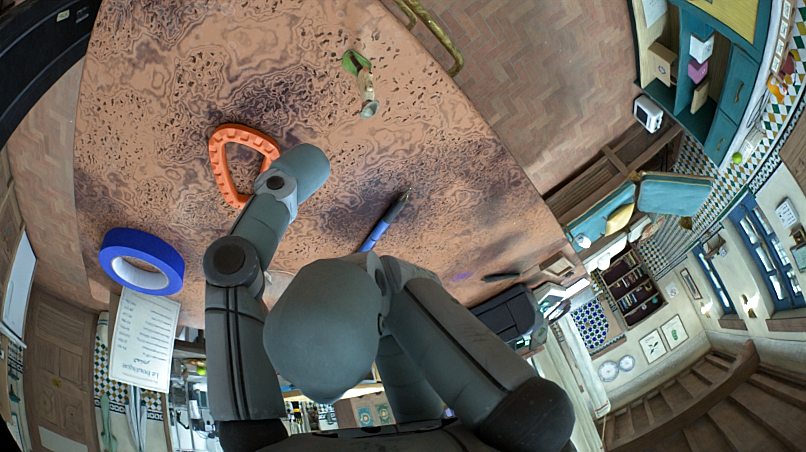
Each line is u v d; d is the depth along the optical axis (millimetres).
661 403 2484
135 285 222
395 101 201
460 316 50
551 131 1692
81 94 90
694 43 779
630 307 3906
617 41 1228
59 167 657
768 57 308
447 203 318
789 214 597
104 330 1550
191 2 99
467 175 291
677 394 2342
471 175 292
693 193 1485
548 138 1737
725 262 1705
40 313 878
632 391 3242
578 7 1032
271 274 327
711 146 988
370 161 238
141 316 249
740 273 1423
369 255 53
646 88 1436
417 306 54
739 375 1157
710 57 882
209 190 202
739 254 1390
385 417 3853
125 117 124
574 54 1256
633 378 3345
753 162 899
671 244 3255
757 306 1135
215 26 117
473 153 268
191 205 206
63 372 842
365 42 160
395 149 236
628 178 1798
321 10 135
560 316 1378
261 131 183
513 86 1340
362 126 209
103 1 62
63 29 152
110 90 105
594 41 1207
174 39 109
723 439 714
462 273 500
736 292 1556
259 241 66
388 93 194
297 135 196
